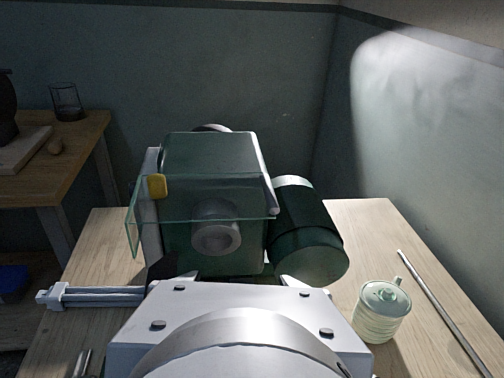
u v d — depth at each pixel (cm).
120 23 104.8
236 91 121.9
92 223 66.4
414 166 71.7
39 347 44.7
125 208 70.9
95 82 114.4
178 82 117.6
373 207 75.1
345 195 109.2
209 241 37.1
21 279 126.8
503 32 49.1
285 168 144.6
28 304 127.3
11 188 75.3
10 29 102.3
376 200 77.5
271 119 130.2
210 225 33.9
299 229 43.1
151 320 15.4
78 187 138.4
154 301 17.7
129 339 13.5
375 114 87.5
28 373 41.9
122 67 112.5
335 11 109.8
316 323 16.3
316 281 44.5
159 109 122.6
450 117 60.5
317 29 112.5
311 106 128.8
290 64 118.4
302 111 129.7
